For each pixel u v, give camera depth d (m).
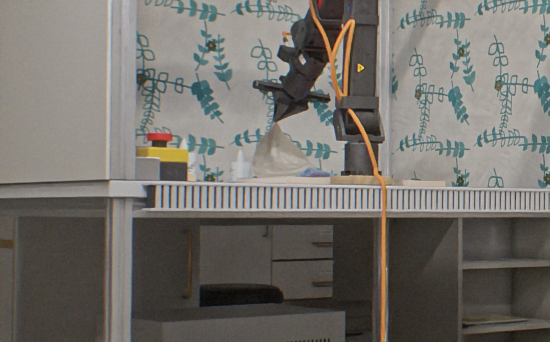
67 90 2.006
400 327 4.353
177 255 3.444
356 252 4.563
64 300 3.235
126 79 1.918
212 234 5.772
